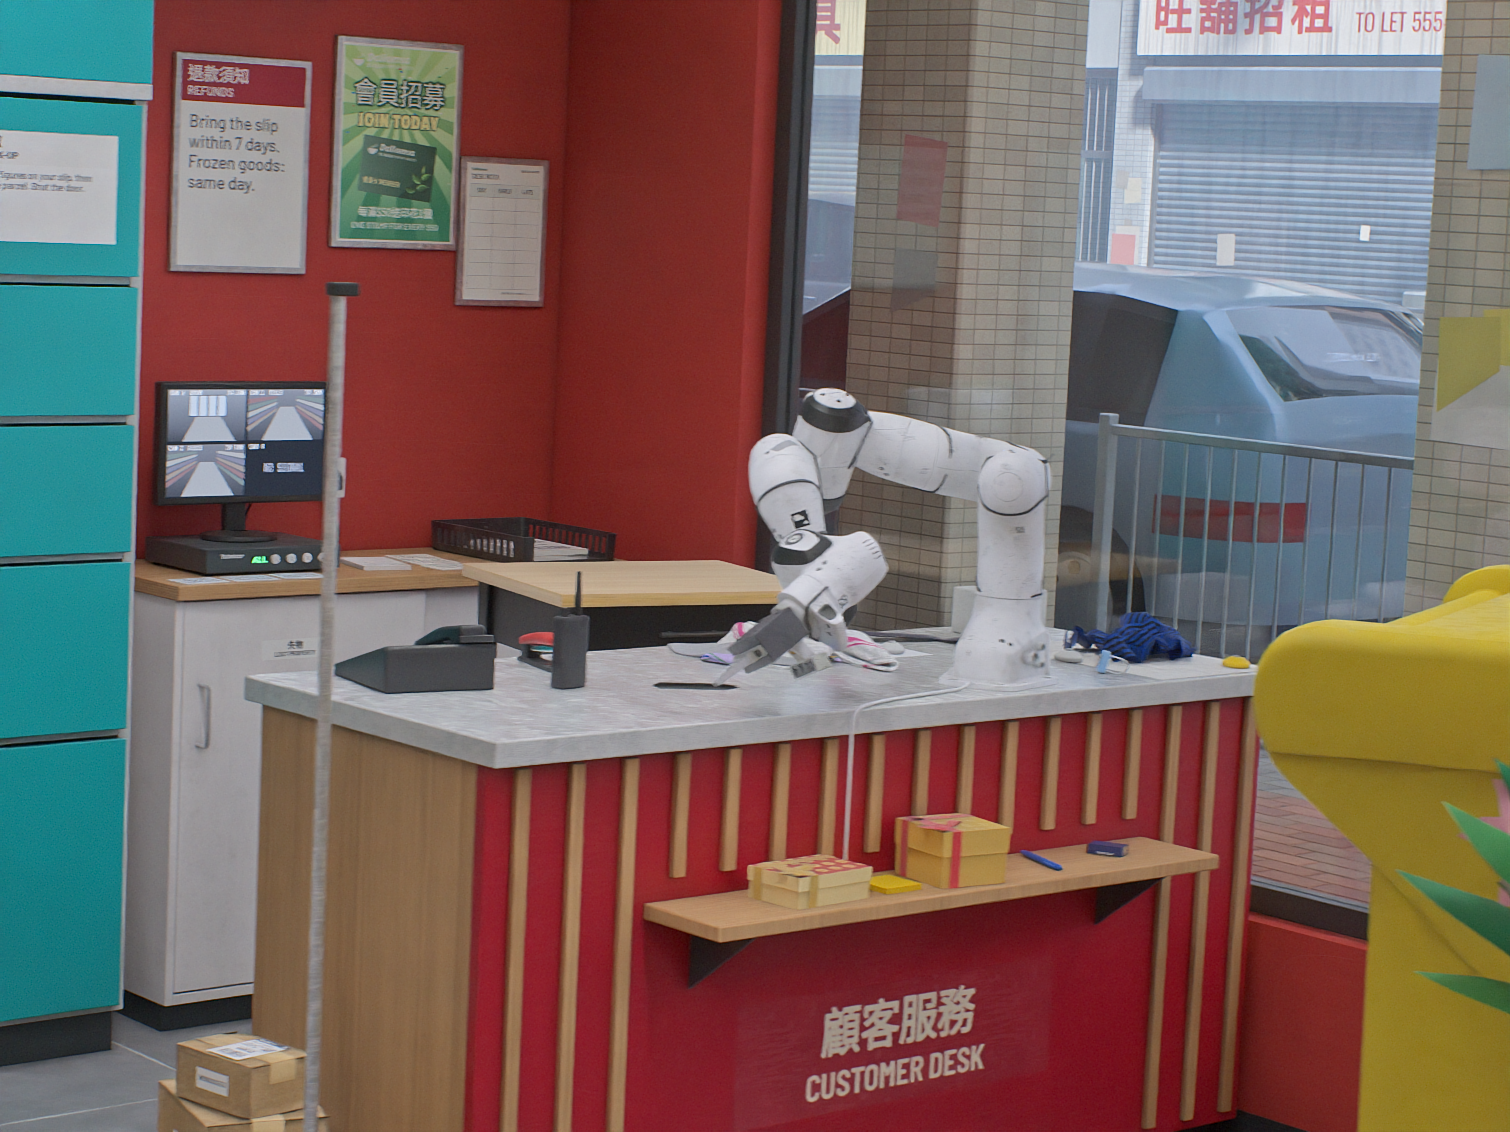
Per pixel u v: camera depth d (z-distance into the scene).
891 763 5.199
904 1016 5.285
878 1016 5.246
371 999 4.919
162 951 6.442
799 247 6.898
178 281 6.729
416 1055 4.834
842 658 5.579
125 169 6.079
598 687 5.176
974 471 5.475
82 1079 6.115
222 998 6.565
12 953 6.114
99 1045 6.309
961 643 5.405
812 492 5.242
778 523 5.243
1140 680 5.543
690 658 5.547
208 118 6.716
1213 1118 5.827
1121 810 5.570
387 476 7.126
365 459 7.083
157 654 6.413
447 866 4.755
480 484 7.293
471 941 4.716
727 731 4.910
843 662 5.588
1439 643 3.286
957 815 5.228
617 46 7.178
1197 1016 5.747
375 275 7.044
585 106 7.273
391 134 7.014
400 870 4.847
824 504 5.425
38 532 6.047
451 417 7.219
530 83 7.253
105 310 6.085
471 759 4.674
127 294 6.112
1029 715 5.336
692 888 4.955
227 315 6.815
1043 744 5.424
